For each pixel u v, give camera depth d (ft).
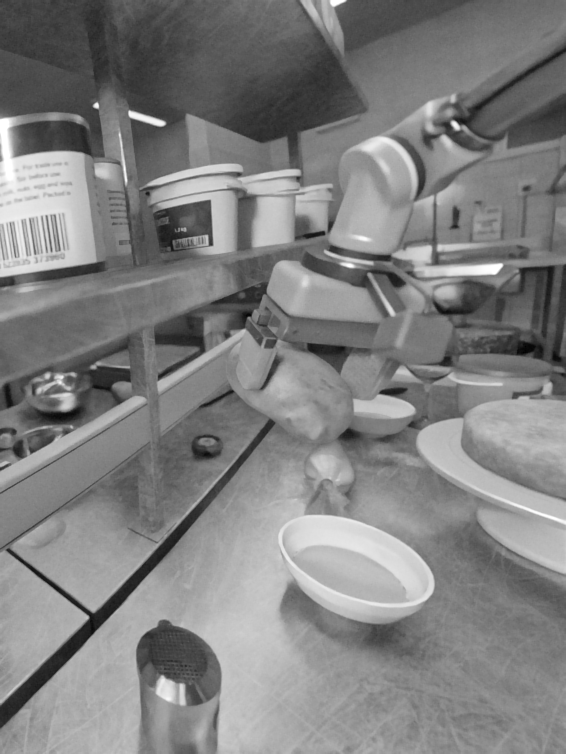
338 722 0.910
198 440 2.523
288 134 3.281
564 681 0.866
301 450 2.244
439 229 10.078
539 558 1.185
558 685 0.861
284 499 1.847
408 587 1.151
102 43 1.406
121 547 1.755
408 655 1.025
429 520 1.501
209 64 1.823
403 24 9.374
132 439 1.608
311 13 1.488
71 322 0.541
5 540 1.182
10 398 10.274
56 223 0.795
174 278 0.726
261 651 1.143
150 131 16.684
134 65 1.760
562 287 7.537
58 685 1.163
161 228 1.698
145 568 1.651
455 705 0.880
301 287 0.819
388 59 10.043
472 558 1.280
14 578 1.673
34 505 1.255
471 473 1.290
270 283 0.959
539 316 8.723
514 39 8.127
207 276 0.824
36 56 1.578
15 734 1.036
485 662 0.956
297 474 2.023
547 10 7.624
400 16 8.973
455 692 0.907
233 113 2.595
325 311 0.822
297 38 1.637
